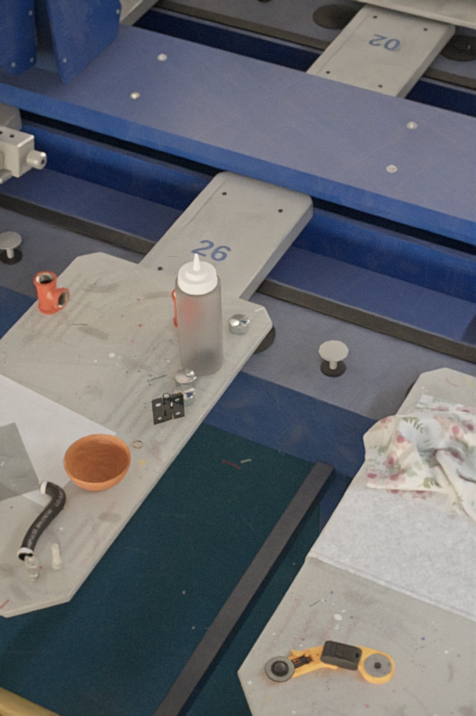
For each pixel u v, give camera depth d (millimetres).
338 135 3281
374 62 3580
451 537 2467
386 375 2874
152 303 2920
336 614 2361
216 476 3729
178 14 3877
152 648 3354
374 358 2910
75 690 3279
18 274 3126
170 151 3314
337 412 2832
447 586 2393
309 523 3609
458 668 2281
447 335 3103
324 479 2918
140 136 3333
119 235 3203
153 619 3413
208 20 3846
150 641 3369
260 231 3119
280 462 3757
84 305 2921
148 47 3568
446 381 2738
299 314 3010
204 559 3537
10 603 2395
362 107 3358
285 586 3471
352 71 3554
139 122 3339
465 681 2263
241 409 2971
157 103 3393
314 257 3300
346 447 2887
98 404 2720
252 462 3760
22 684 3294
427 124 3303
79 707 3247
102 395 2736
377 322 2977
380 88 3498
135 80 3465
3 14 3247
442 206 3086
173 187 3399
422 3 3721
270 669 2275
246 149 3253
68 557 2461
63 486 2575
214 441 3817
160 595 3462
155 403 2640
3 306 3142
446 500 2522
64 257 3163
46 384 2762
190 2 3920
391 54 3604
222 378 2760
